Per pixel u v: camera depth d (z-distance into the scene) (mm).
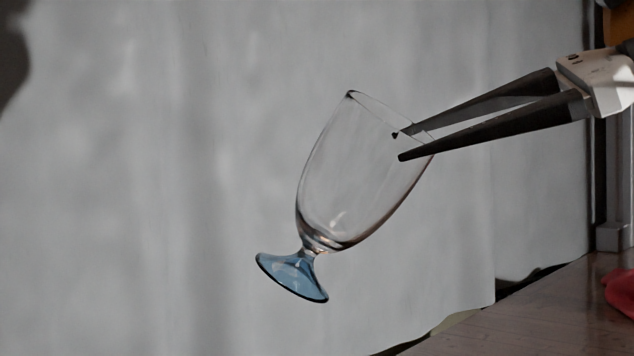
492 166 1771
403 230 1608
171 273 1304
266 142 1391
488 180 1731
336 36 1483
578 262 1932
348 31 1501
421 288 1643
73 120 1181
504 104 1061
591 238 1997
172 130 1294
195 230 1327
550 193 1900
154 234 1258
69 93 1175
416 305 1637
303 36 1418
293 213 1430
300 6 1409
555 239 1918
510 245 1824
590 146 1968
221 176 1331
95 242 1212
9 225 1122
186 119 1304
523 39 1798
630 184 1977
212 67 1310
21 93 1124
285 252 1428
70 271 1194
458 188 1709
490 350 1590
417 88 1601
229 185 1339
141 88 1230
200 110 1309
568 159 1910
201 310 1344
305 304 1460
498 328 1667
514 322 1686
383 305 1599
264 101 1382
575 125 1912
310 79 1435
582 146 1942
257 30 1365
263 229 1402
